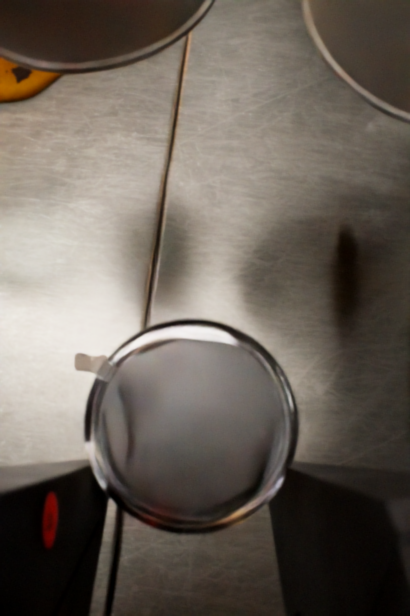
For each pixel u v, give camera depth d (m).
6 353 0.346
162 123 0.377
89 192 0.366
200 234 0.362
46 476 0.085
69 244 0.359
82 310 0.351
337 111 0.380
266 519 0.329
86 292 0.354
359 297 0.355
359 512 0.066
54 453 0.334
